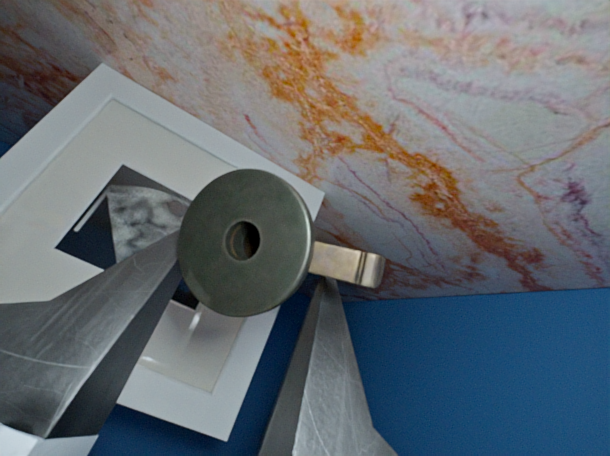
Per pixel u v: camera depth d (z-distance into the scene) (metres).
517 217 0.230
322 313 0.087
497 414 0.284
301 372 0.078
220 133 0.271
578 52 0.131
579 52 0.131
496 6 0.128
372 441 0.066
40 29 0.242
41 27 0.239
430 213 0.264
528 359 0.286
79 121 0.228
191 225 0.082
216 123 0.264
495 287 0.335
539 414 0.258
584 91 0.143
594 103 0.146
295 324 0.642
